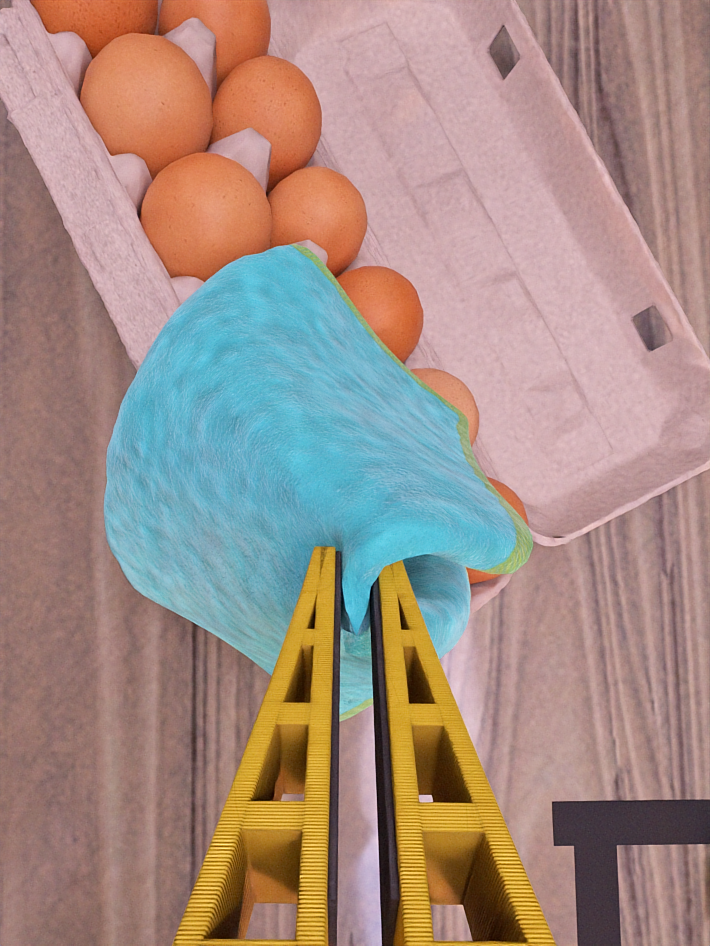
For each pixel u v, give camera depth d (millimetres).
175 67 204
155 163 217
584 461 301
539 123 306
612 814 299
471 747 78
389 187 310
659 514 308
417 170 309
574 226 311
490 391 303
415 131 311
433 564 179
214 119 250
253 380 151
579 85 321
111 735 300
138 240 202
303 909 62
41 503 307
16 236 315
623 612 305
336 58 314
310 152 259
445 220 304
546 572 306
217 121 249
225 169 201
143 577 217
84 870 297
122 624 304
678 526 308
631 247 291
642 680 303
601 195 293
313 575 106
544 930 61
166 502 180
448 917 296
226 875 65
